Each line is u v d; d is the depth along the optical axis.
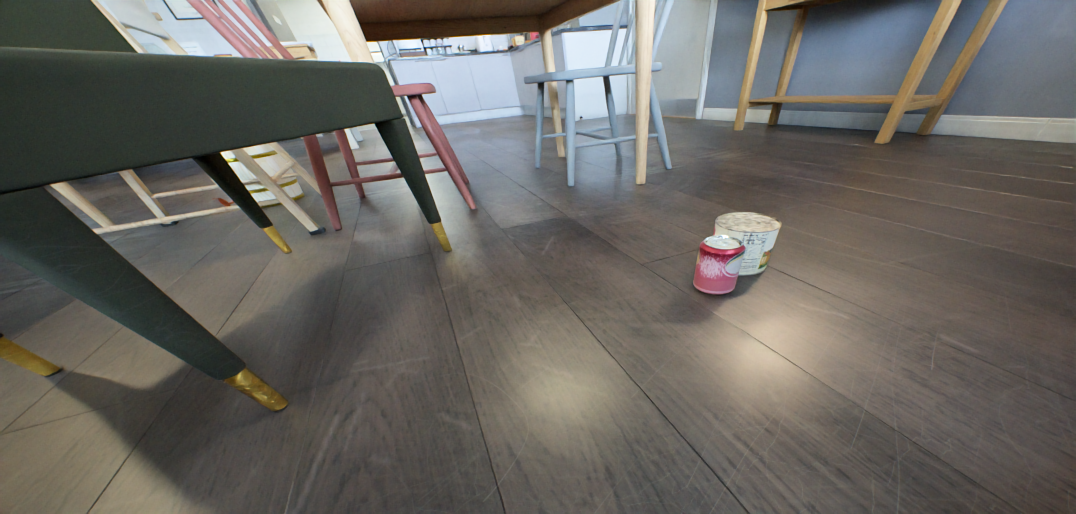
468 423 0.406
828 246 0.707
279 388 0.484
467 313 0.607
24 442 0.439
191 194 1.767
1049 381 0.389
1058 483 0.300
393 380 0.479
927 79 1.472
